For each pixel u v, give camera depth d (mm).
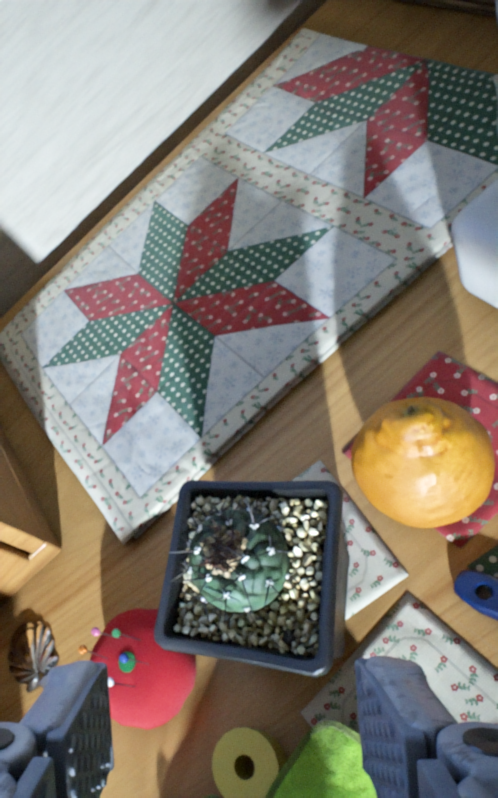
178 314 507
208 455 429
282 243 482
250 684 358
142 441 468
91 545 462
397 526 354
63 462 514
